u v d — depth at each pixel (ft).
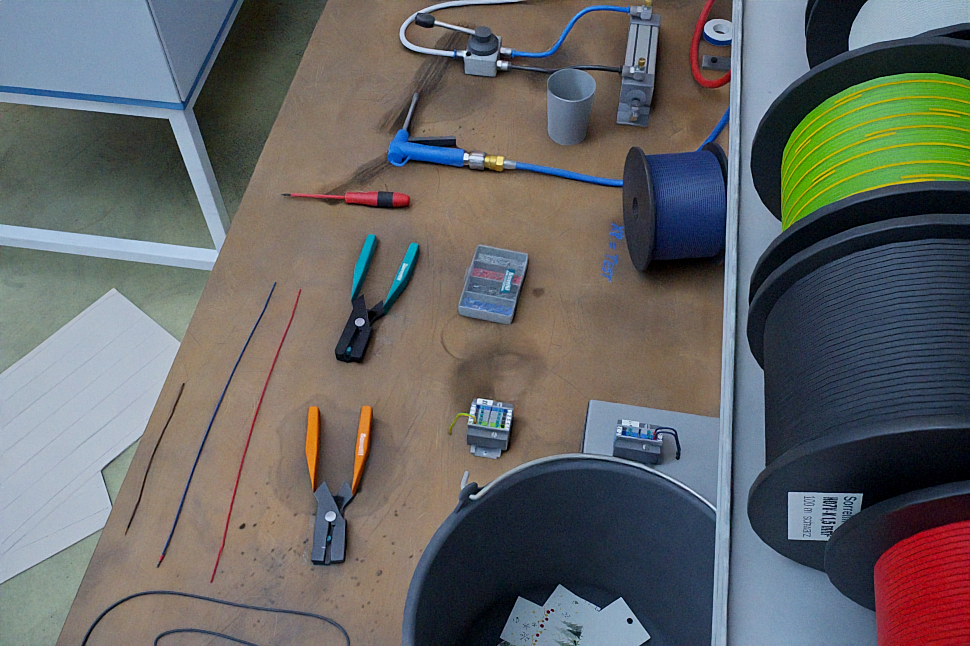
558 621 3.152
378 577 3.344
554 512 2.823
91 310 7.613
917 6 1.742
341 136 4.598
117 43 5.286
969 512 1.150
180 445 3.641
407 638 2.342
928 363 1.204
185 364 3.852
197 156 6.056
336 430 3.679
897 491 1.262
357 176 4.443
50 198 8.328
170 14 5.278
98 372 7.273
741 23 2.266
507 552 2.937
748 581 1.523
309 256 4.172
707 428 3.369
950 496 1.126
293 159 4.510
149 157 8.612
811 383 1.312
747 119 2.131
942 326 1.228
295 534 3.436
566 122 4.430
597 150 4.543
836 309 1.332
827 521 1.366
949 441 1.139
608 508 2.792
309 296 4.047
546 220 4.291
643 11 4.772
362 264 4.060
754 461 1.645
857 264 1.345
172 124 5.844
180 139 5.947
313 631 3.235
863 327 1.284
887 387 1.212
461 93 4.772
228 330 3.947
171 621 3.253
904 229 1.309
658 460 3.297
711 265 4.143
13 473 6.783
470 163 4.419
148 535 3.432
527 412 3.725
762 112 2.145
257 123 8.861
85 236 7.144
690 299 4.038
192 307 7.650
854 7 1.899
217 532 3.439
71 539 6.505
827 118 1.600
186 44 5.537
